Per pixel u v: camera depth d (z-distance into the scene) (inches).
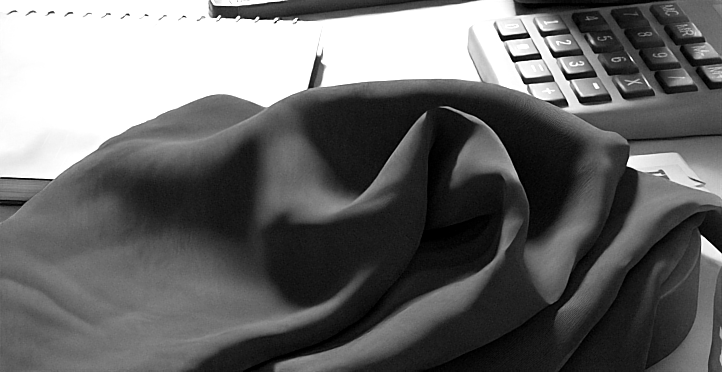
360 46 27.82
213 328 19.29
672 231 19.66
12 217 20.94
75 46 26.61
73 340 18.91
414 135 19.63
